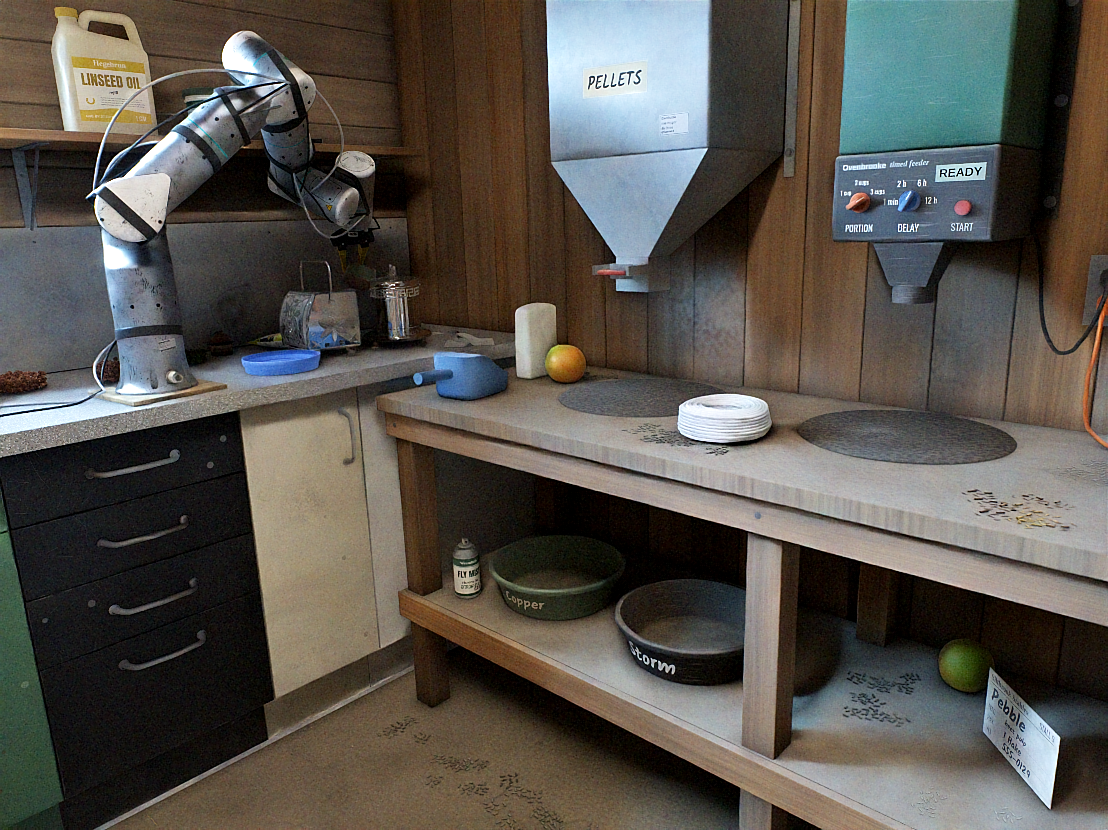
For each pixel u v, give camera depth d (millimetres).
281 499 1860
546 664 1732
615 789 1808
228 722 1913
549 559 2165
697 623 1862
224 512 1763
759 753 1419
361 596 2066
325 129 2438
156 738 1723
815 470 1302
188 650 1702
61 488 1520
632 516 2272
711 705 1563
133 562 1636
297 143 1845
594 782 1832
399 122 2627
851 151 1415
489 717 2082
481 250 2481
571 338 2298
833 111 1674
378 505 2065
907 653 1724
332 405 1924
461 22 2350
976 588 1090
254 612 1851
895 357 1685
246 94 1592
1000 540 1043
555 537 2169
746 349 1921
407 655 2294
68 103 1808
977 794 1306
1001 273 1520
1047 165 1432
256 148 2049
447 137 2486
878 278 1677
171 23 2081
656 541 2230
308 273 2460
